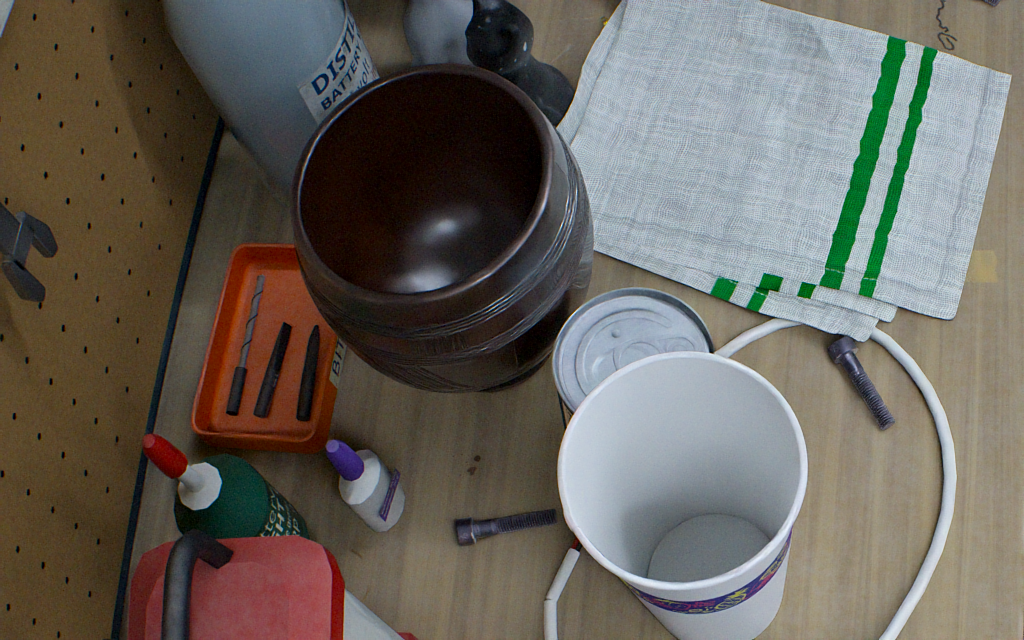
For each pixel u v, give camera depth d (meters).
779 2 0.823
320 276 0.607
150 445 0.593
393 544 0.742
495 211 0.727
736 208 0.781
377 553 0.741
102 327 0.663
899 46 0.802
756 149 0.791
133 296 0.693
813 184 0.785
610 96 0.795
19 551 0.598
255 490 0.670
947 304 0.770
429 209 0.722
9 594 0.590
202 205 0.798
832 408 0.758
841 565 0.737
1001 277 0.777
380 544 0.742
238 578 0.520
